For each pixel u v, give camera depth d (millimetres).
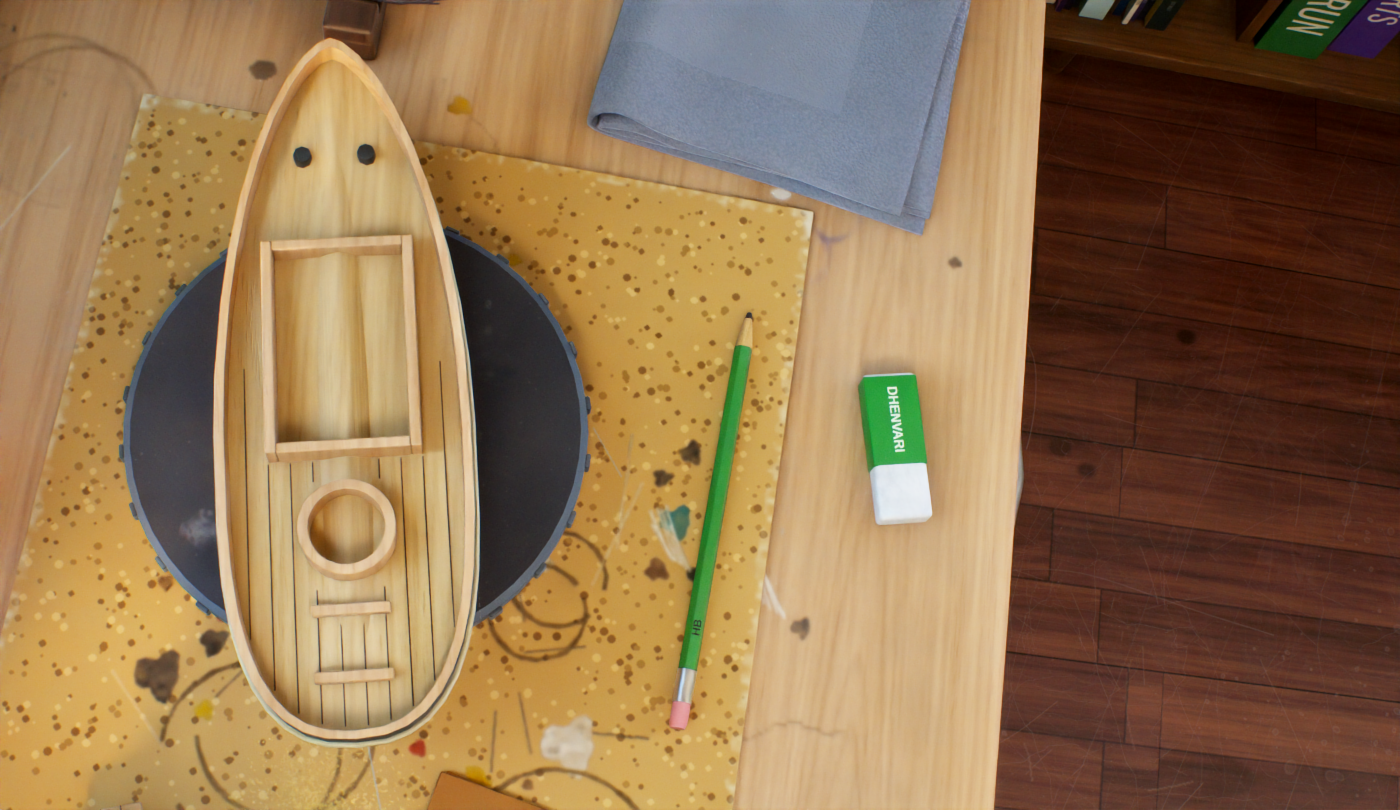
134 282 737
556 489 708
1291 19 1506
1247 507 1580
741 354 752
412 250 678
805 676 726
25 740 678
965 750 725
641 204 774
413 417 658
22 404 719
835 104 793
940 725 726
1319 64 1562
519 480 707
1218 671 1532
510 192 769
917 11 809
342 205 684
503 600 693
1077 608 1534
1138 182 1662
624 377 751
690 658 712
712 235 774
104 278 736
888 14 809
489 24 794
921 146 792
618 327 757
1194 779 1502
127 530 707
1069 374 1597
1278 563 1568
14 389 720
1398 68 1572
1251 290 1644
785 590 735
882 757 720
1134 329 1618
